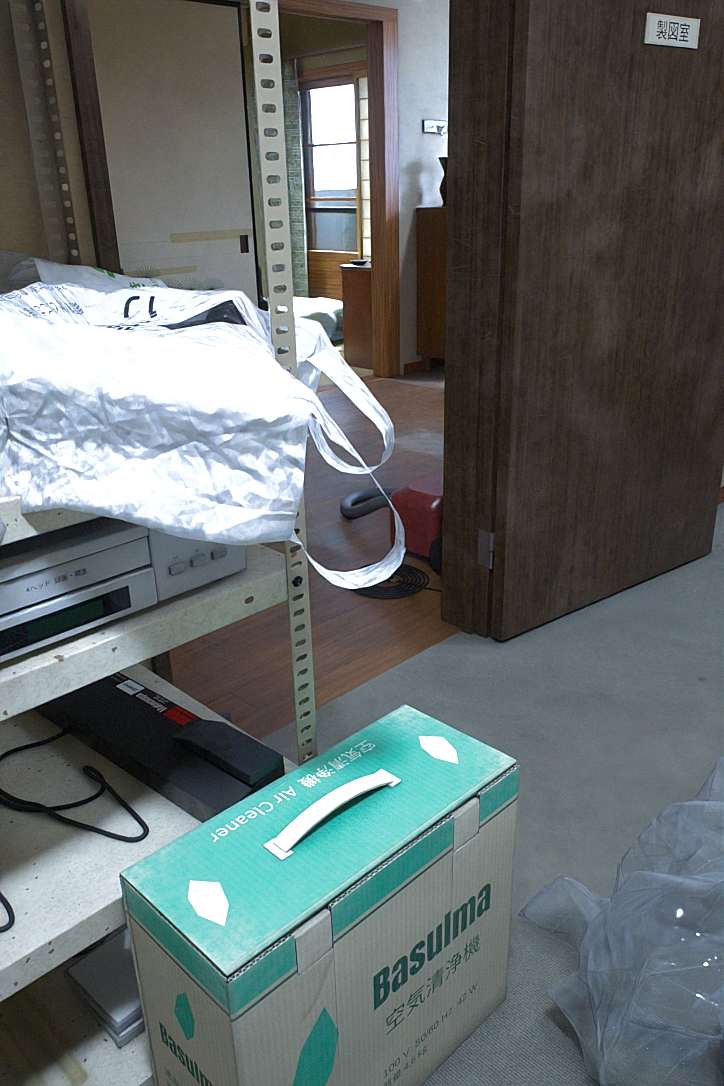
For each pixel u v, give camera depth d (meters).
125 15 3.566
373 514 3.046
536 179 1.765
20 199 1.140
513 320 1.857
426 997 1.060
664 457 2.336
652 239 2.035
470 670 2.058
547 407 1.996
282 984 0.847
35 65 1.094
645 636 2.187
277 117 0.822
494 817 1.060
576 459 2.116
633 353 2.122
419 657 2.121
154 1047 1.005
